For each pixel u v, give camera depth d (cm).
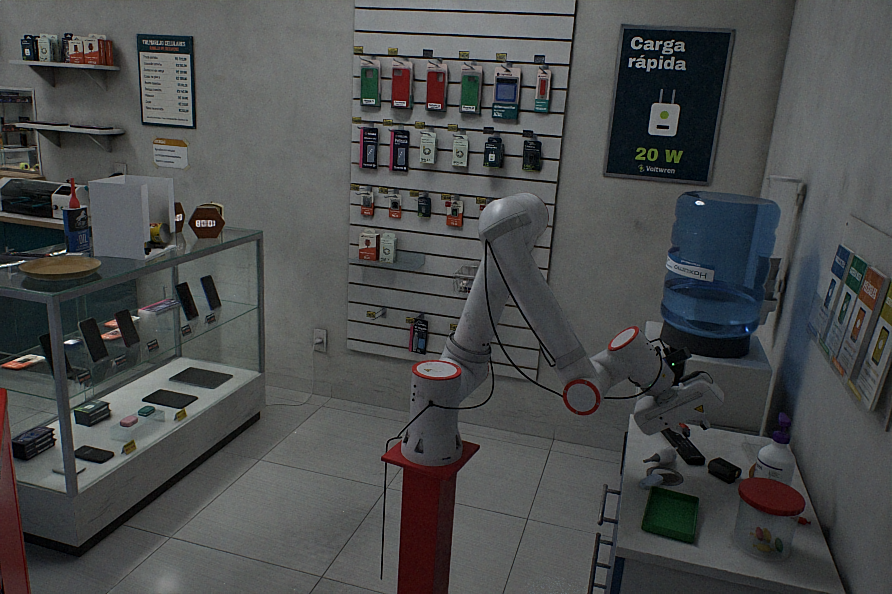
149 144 365.3
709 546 132.7
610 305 318.1
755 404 183.8
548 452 329.9
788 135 244.6
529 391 340.1
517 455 325.2
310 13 323.1
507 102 304.2
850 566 125.6
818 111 203.1
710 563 127.7
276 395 371.2
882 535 113.3
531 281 143.7
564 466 318.1
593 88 296.6
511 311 330.4
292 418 346.7
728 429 187.5
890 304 120.3
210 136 354.0
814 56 219.4
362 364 362.6
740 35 276.1
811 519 143.9
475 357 167.4
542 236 317.1
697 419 189.2
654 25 283.9
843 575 128.4
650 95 290.1
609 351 152.0
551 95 300.4
